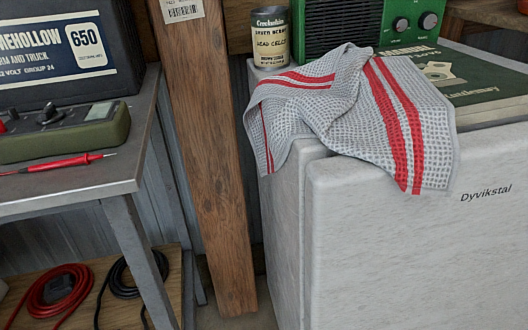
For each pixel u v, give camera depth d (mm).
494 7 713
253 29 662
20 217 415
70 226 1051
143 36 754
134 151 435
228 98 741
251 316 1157
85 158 408
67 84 578
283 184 567
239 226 947
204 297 1184
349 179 378
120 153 434
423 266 493
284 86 590
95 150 447
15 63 546
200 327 1140
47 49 543
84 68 569
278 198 645
